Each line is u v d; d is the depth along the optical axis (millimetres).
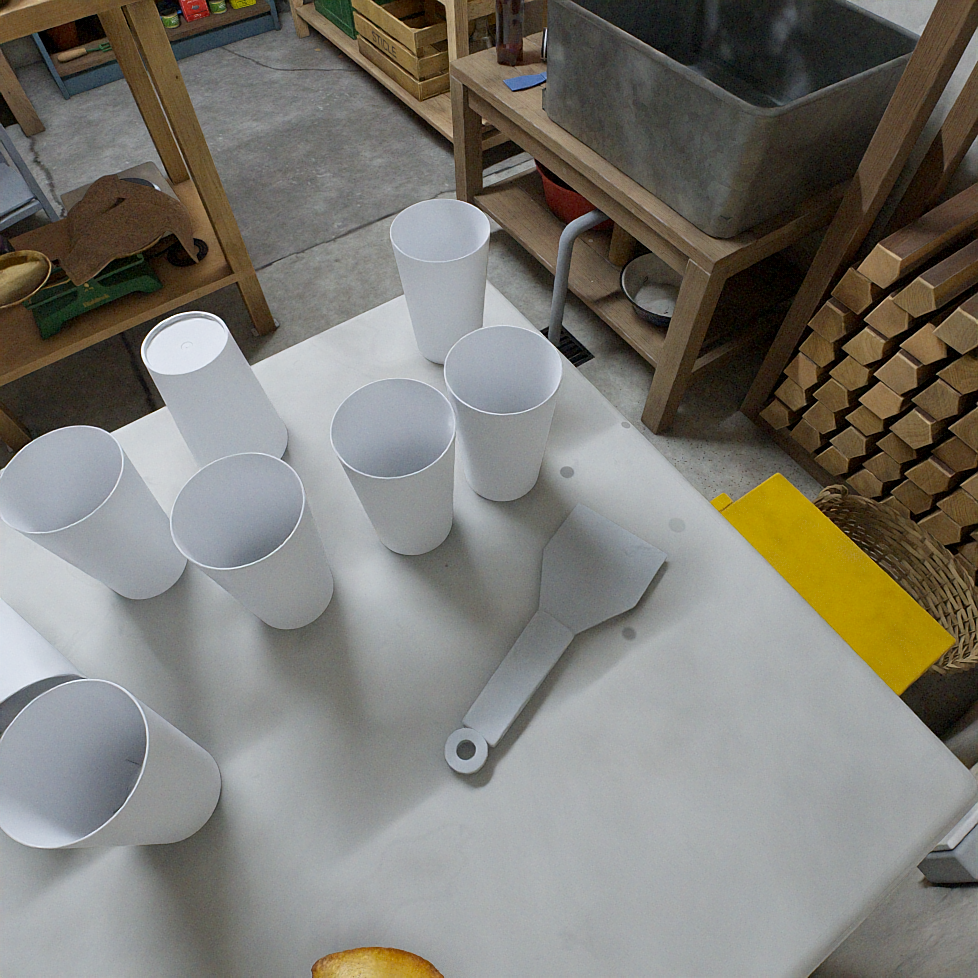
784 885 364
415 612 454
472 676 430
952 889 670
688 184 1152
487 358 454
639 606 454
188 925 357
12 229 2054
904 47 1115
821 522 967
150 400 1668
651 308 1558
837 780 393
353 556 477
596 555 469
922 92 924
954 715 1231
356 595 461
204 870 372
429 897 364
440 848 377
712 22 1404
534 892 365
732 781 394
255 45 2672
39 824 303
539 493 503
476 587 463
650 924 356
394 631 447
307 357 580
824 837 376
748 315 1547
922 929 640
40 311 1460
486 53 1550
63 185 2174
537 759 403
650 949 349
